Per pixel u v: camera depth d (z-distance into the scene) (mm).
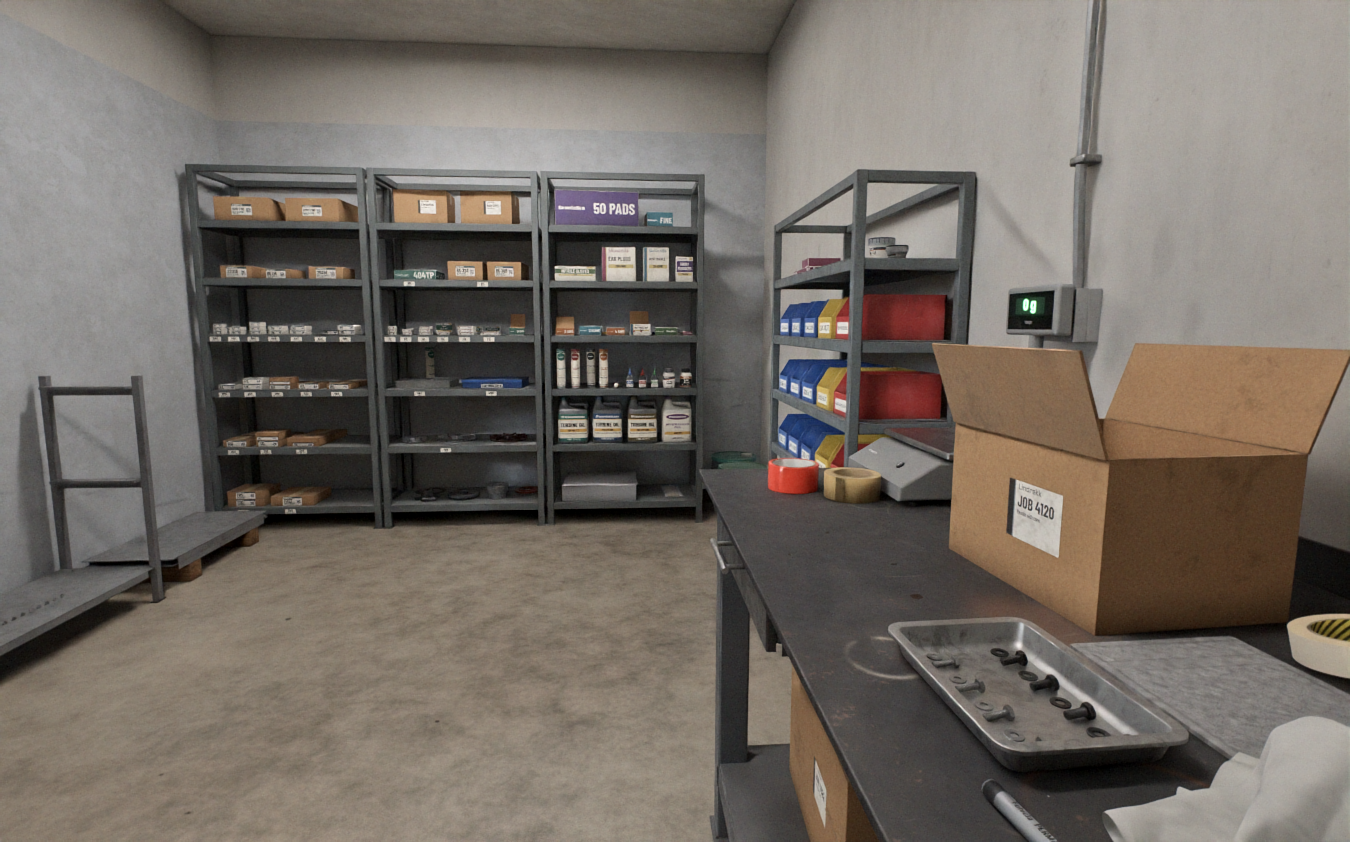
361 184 3842
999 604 831
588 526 4148
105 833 1635
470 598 3049
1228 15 1040
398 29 4014
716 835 1616
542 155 4344
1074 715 578
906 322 1875
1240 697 615
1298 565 911
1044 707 599
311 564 3475
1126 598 748
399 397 4434
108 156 3297
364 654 2528
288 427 4435
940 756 537
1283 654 706
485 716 2130
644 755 1939
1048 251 1487
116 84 3351
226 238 4261
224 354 4238
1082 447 752
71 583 2788
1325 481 900
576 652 2549
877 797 490
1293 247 941
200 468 3992
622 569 3418
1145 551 744
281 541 3842
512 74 4269
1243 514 756
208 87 4093
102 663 2455
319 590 3135
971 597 852
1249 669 666
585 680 2348
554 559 3561
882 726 577
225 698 2227
